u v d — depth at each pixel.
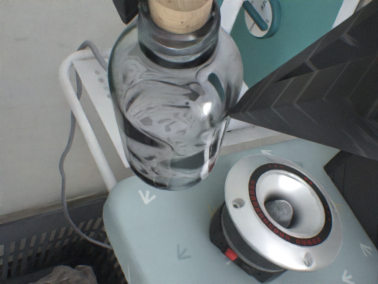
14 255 1.050
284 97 0.098
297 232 0.329
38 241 1.059
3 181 0.883
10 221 0.957
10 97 0.702
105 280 1.223
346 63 0.084
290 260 0.313
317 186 0.362
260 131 0.516
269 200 0.359
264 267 0.343
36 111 0.757
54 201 1.051
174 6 0.095
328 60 0.103
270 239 0.313
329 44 0.101
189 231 0.369
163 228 0.361
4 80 0.667
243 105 0.121
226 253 0.357
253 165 0.349
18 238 1.006
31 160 0.869
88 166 0.991
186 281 0.341
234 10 0.388
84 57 0.479
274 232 0.315
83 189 1.070
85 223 1.109
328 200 0.359
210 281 0.349
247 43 0.474
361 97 0.069
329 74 0.087
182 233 0.365
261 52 0.459
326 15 0.417
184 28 0.101
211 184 0.409
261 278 0.362
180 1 0.096
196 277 0.346
